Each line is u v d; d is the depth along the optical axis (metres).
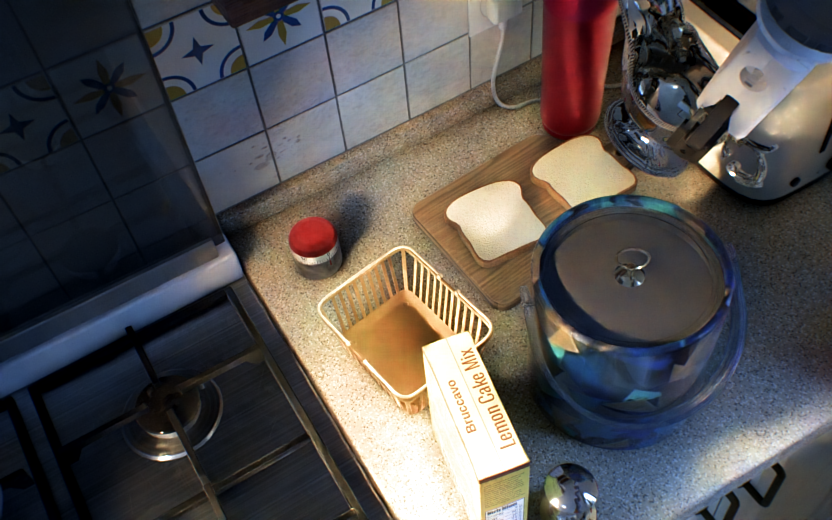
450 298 1.195
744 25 1.188
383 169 1.328
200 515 1.073
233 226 1.268
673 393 0.974
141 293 1.186
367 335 1.169
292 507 1.069
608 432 1.032
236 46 1.082
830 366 1.103
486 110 1.377
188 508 1.068
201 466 1.062
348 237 1.264
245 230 1.284
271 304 1.211
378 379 1.051
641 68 0.892
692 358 0.929
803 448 1.296
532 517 1.027
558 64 1.220
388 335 1.167
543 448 1.070
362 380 1.138
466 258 1.207
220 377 1.172
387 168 1.328
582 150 1.277
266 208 1.277
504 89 1.367
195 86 1.090
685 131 0.791
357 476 1.083
